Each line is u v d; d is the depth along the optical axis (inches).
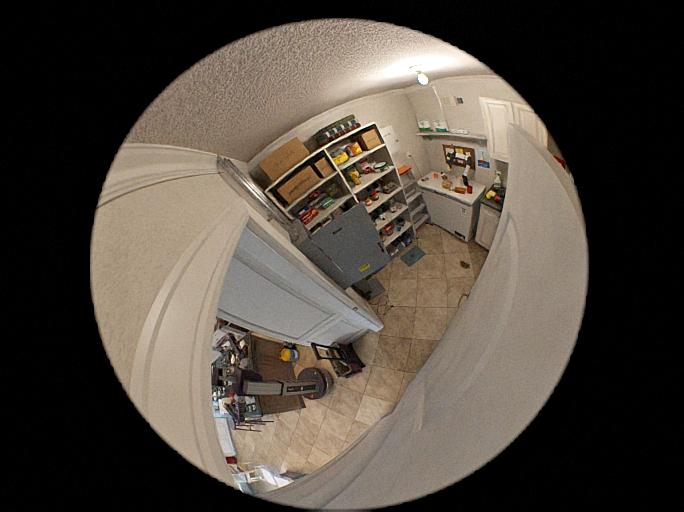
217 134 10.82
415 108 46.92
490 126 18.11
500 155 24.06
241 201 20.13
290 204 53.75
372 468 2.91
